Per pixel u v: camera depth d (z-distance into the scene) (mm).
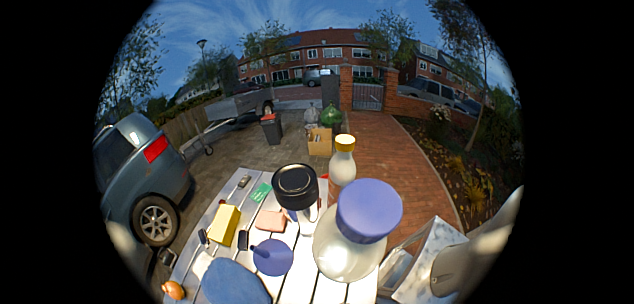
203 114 3165
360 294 137
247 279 158
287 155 1836
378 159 1572
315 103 4324
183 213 950
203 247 224
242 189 437
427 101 2470
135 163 350
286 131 2528
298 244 269
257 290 141
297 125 2735
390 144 1839
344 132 2285
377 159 1576
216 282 126
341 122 2690
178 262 139
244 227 298
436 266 145
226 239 243
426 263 187
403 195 1047
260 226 292
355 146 1876
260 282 165
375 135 2115
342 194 68
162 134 751
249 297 120
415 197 985
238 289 129
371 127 2402
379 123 2556
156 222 470
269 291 157
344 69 2706
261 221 303
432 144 1711
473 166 967
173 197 775
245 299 111
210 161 1879
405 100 2738
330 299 140
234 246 251
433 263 169
